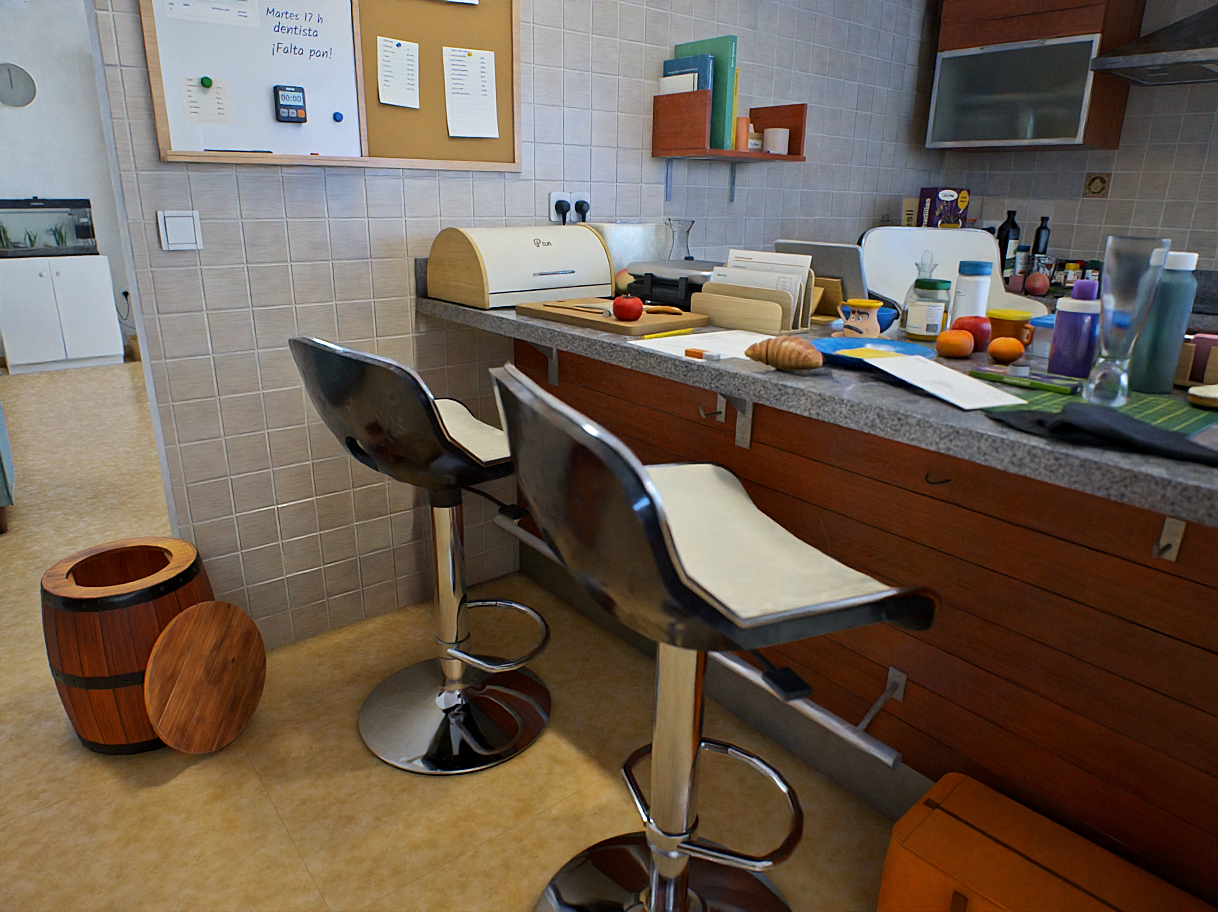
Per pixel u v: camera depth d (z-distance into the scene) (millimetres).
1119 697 1146
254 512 1943
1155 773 1124
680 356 1336
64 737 1708
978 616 1304
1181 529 1040
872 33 2938
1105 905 1071
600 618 2213
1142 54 2408
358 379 1357
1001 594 1262
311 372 1498
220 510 1889
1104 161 2975
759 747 1729
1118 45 2711
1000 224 3318
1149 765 1129
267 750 1688
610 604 868
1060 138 2768
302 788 1581
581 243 2012
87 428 3946
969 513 1280
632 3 2245
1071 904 1073
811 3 2694
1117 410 1028
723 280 1698
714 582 1004
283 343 1881
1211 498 759
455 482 1417
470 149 2039
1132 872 1126
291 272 1851
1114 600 1127
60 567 1656
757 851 1449
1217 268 2759
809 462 1521
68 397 4533
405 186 1968
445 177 2030
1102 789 1189
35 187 5133
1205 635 1042
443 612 1713
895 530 1398
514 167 2126
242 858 1408
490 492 2382
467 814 1525
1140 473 806
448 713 1751
